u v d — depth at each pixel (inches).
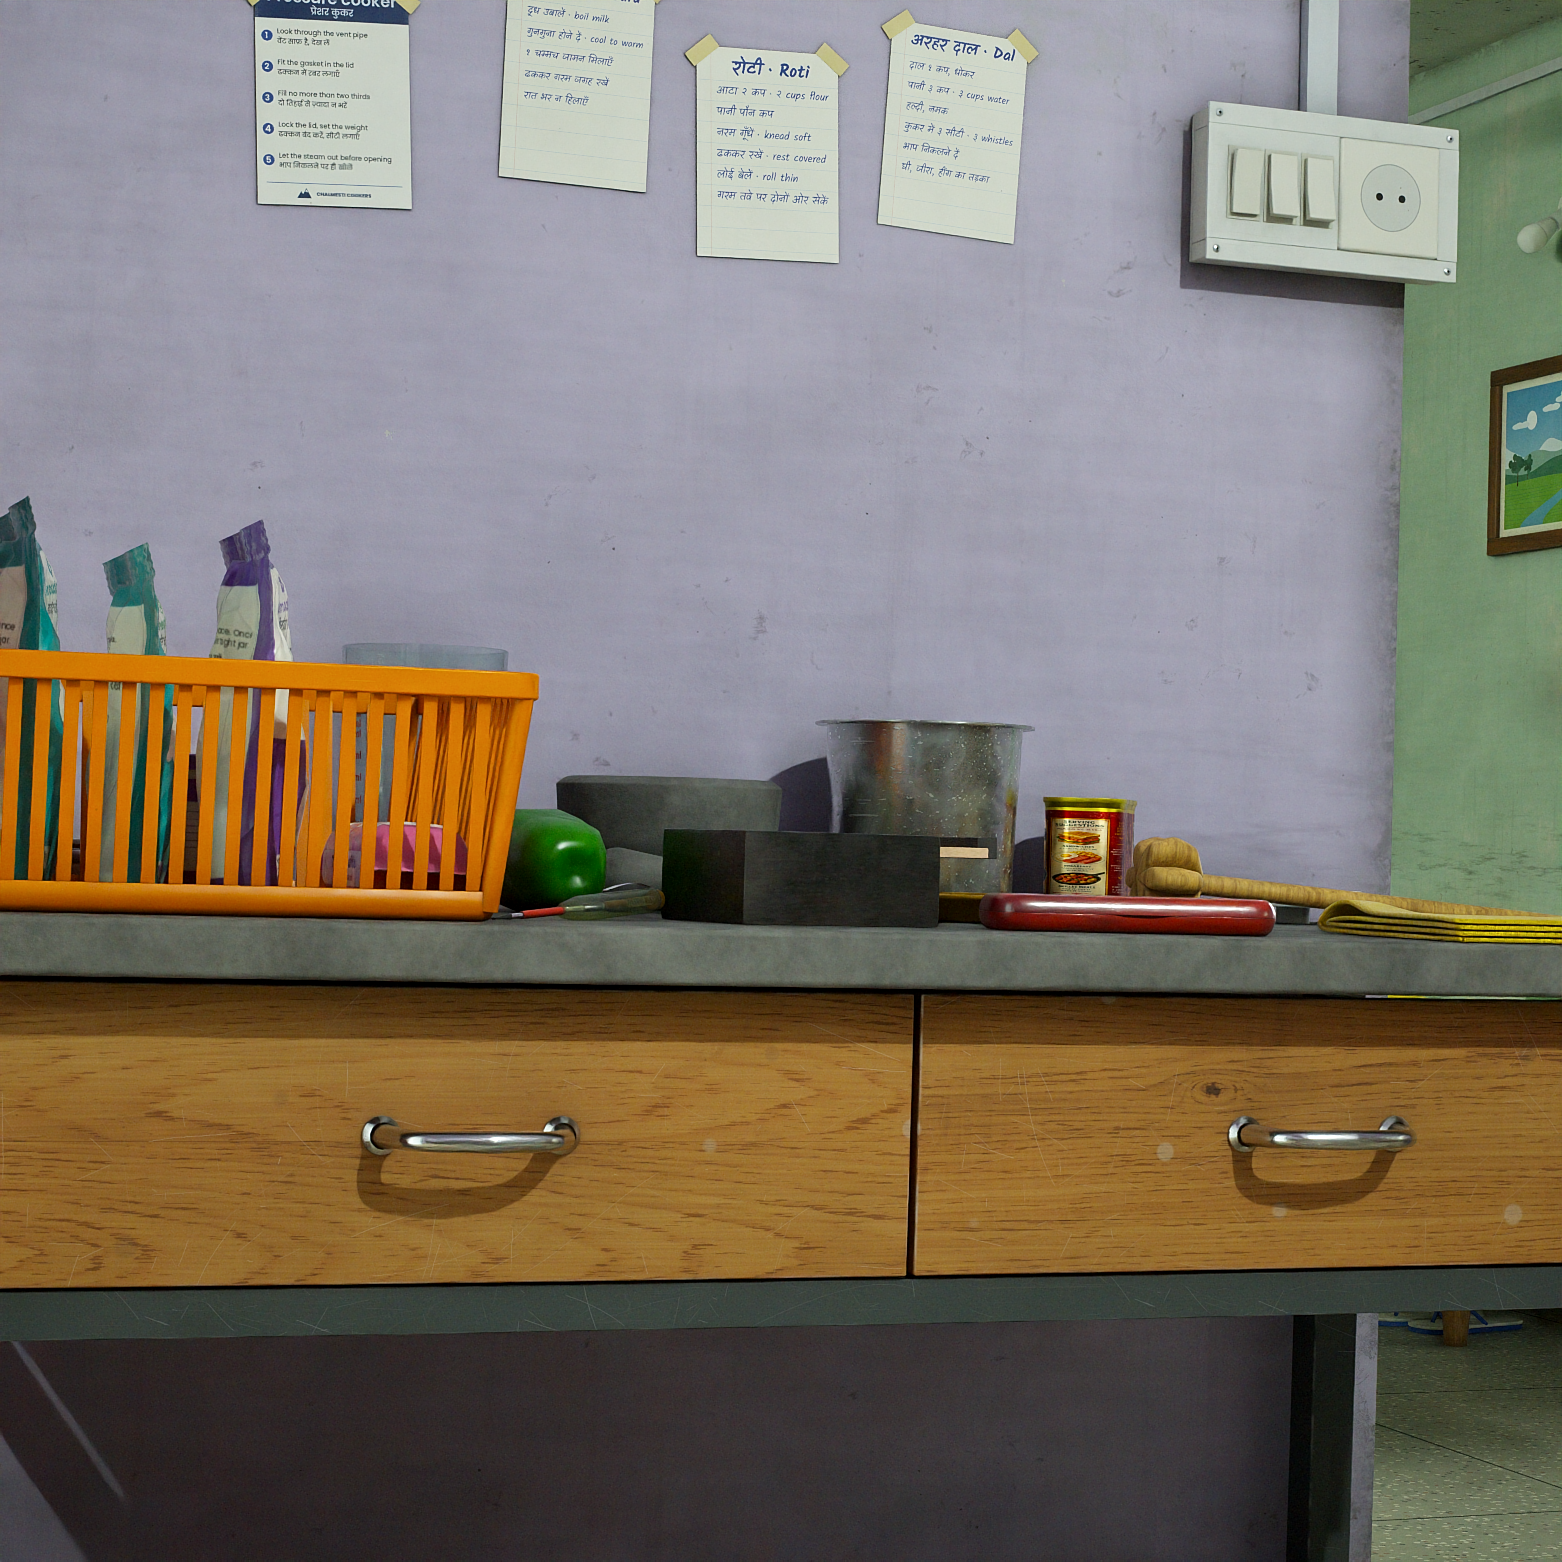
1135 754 94.28
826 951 68.00
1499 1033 75.00
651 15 89.64
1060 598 93.53
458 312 87.90
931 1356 92.10
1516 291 276.02
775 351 90.80
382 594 87.16
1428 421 289.42
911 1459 91.90
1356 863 96.55
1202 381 95.07
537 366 88.59
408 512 87.40
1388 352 97.04
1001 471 92.96
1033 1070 71.21
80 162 84.65
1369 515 96.79
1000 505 92.94
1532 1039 75.28
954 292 92.54
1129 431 94.29
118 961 63.27
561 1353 88.59
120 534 84.91
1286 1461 95.72
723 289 90.33
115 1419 84.69
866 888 72.99
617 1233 68.13
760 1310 69.30
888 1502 91.67
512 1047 67.43
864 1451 91.44
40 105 84.32
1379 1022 73.98
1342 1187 73.65
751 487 90.54
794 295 90.99
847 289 91.50
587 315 89.06
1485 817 278.26
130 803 64.59
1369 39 96.93
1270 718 95.70
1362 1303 73.98
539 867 75.60
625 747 89.32
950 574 92.42
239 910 65.47
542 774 88.55
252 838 66.57
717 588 90.19
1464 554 282.91
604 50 89.20
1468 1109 74.72
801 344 91.04
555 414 88.74
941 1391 92.19
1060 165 93.65
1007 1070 71.01
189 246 85.56
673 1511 89.59
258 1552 85.87
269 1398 86.00
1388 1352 223.13
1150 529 94.49
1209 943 70.88
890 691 91.82
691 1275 68.65
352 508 86.90
